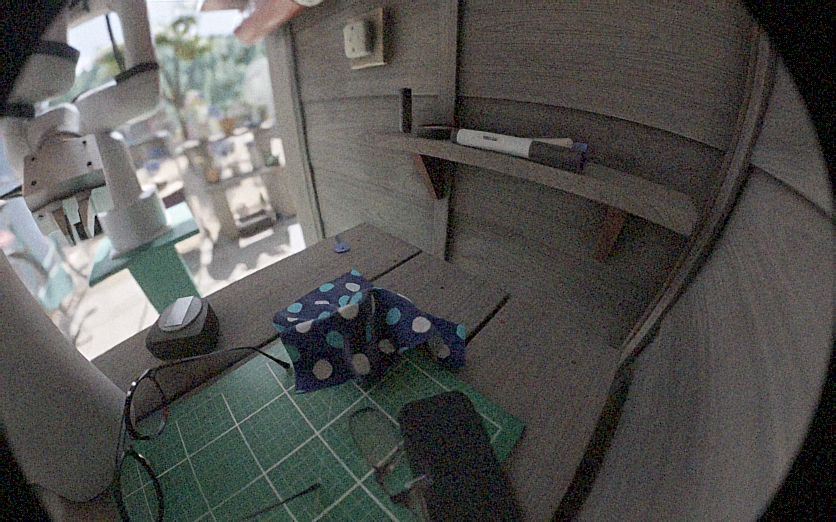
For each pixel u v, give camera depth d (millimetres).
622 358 257
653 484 84
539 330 264
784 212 65
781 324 53
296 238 1581
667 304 195
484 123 307
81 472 96
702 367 103
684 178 179
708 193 166
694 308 146
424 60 312
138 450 147
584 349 240
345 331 214
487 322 293
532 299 374
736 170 116
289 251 1706
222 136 1635
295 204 840
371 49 328
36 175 132
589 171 200
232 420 184
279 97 612
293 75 526
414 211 476
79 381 121
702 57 117
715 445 61
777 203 73
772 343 55
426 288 324
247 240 1852
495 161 240
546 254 331
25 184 121
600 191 184
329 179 639
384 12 294
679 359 134
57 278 919
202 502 129
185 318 230
